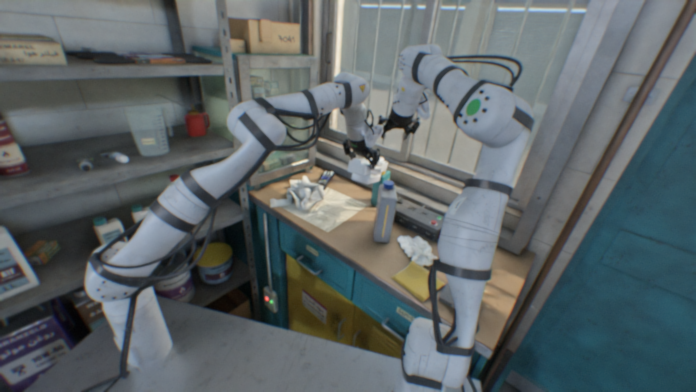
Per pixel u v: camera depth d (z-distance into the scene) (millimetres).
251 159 600
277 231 1322
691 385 1096
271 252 1427
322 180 1473
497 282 968
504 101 441
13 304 824
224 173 583
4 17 874
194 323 828
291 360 759
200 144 1150
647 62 785
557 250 1003
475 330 473
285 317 1642
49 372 686
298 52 1343
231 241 1728
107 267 550
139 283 593
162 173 1379
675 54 749
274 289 1551
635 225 1047
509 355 1362
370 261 1005
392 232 1167
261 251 1499
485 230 459
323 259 1153
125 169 912
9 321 915
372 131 891
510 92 459
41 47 704
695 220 945
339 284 1138
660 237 1014
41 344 950
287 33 1260
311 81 1369
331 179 1527
